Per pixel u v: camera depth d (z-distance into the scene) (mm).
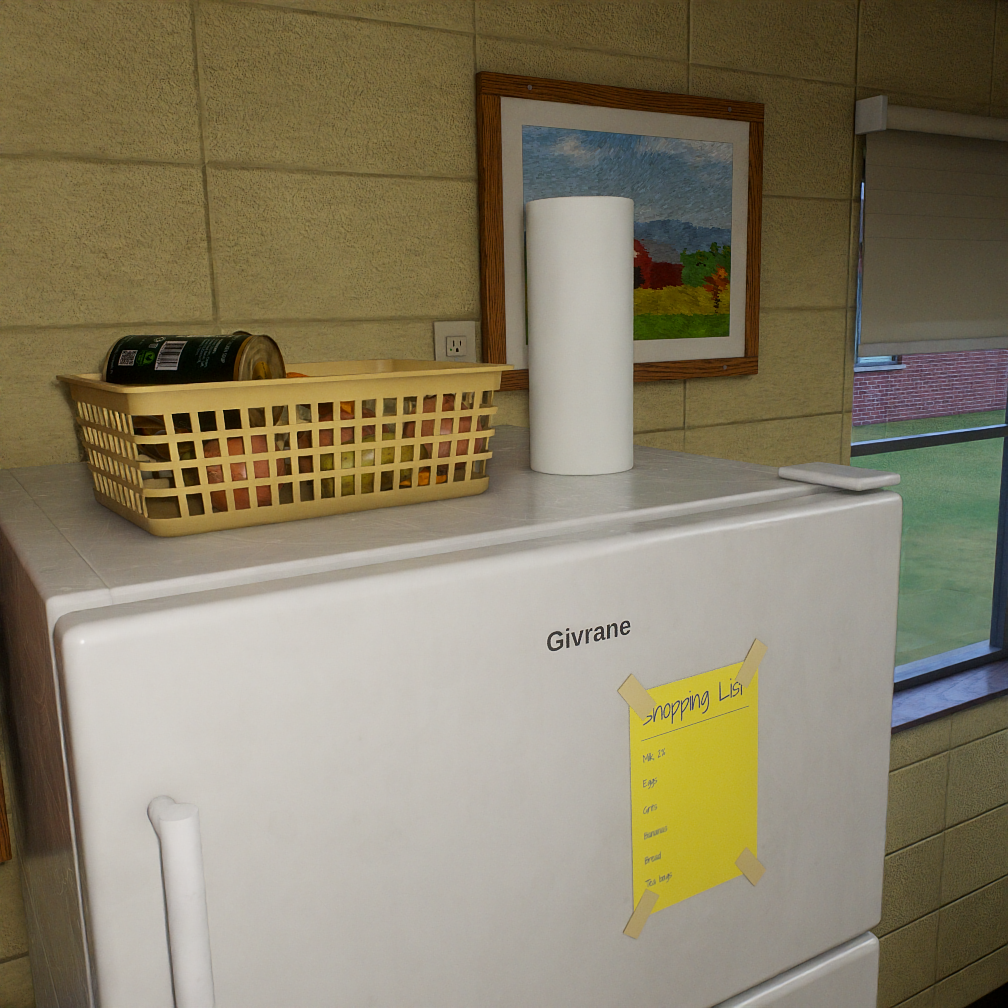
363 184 1417
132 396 758
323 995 699
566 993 816
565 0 1539
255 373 824
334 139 1386
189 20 1268
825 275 1913
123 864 612
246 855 653
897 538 946
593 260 1010
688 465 1102
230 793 641
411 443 894
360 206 1420
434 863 730
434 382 892
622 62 1608
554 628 755
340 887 693
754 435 1880
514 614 734
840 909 986
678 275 1710
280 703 650
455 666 714
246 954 664
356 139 1402
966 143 2046
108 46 1225
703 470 1065
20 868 1236
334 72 1373
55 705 649
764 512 864
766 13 1745
